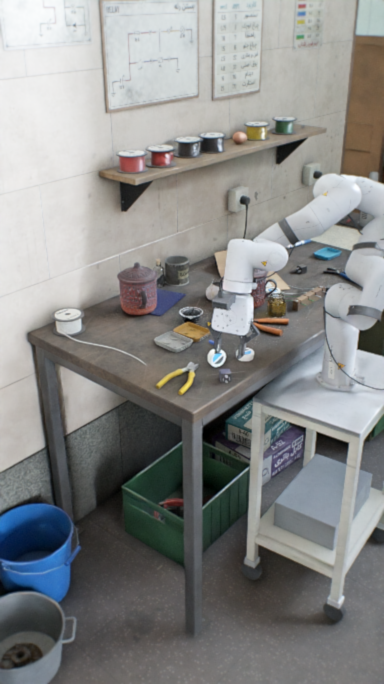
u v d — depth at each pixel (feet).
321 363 7.126
